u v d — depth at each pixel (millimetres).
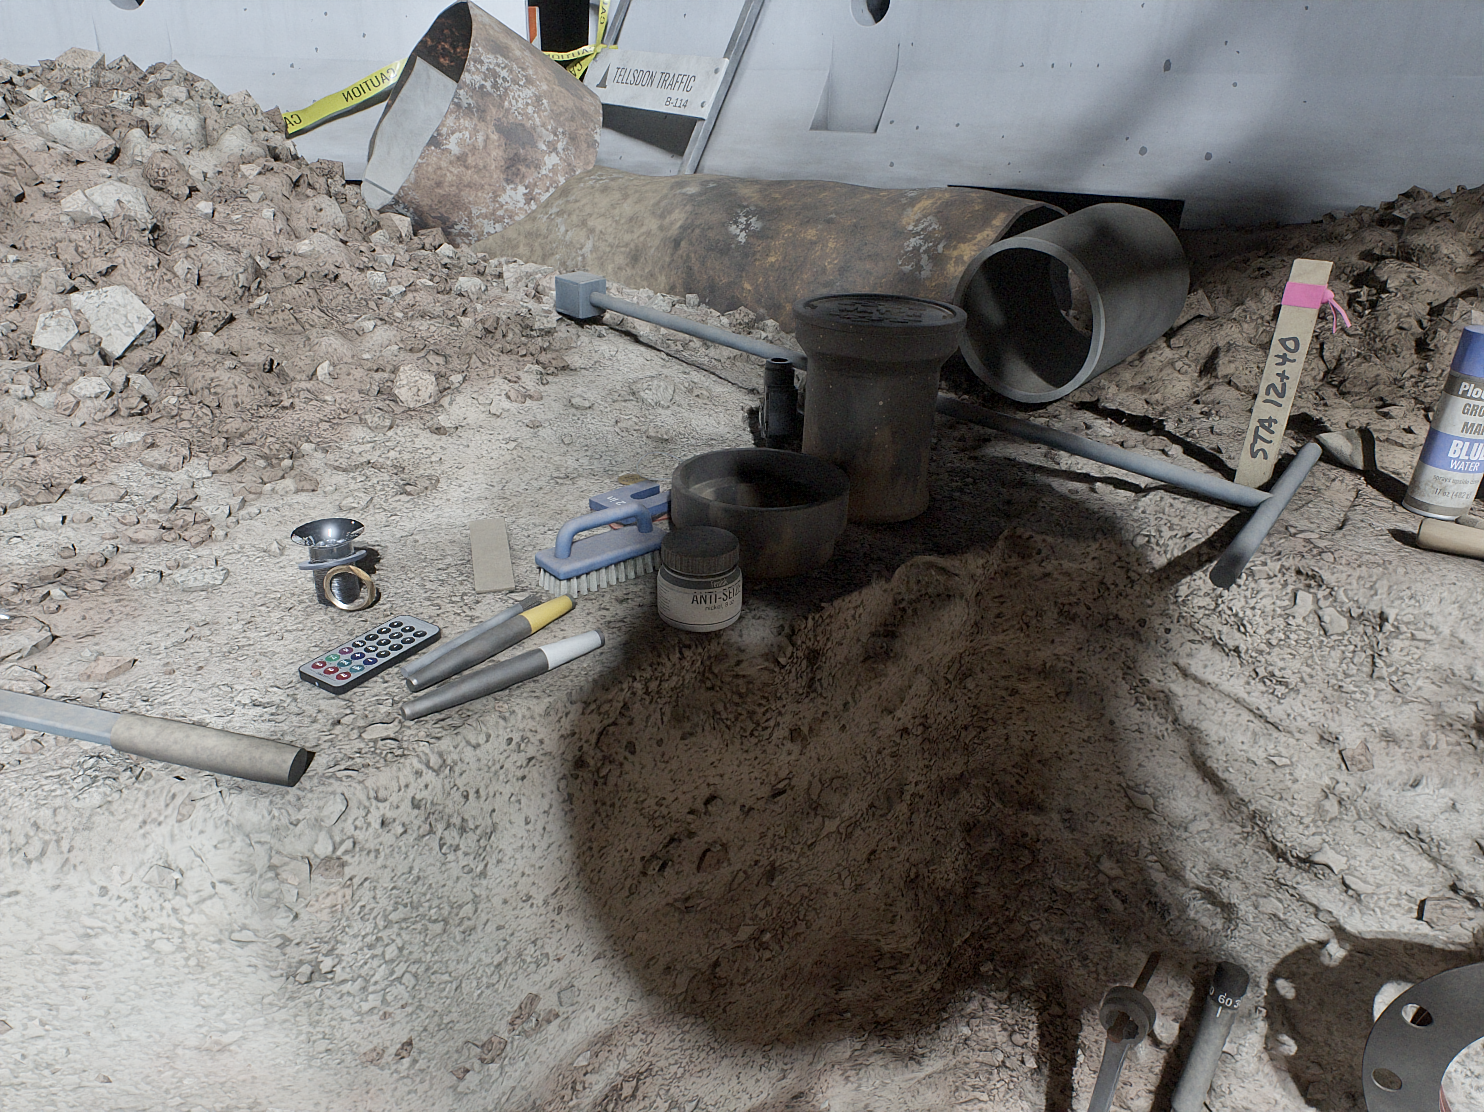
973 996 1358
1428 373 1498
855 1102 1355
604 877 935
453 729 799
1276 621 1073
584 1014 992
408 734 791
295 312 1610
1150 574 1144
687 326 1588
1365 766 1052
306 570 1057
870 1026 1308
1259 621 1082
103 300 1376
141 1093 765
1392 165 2036
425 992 813
